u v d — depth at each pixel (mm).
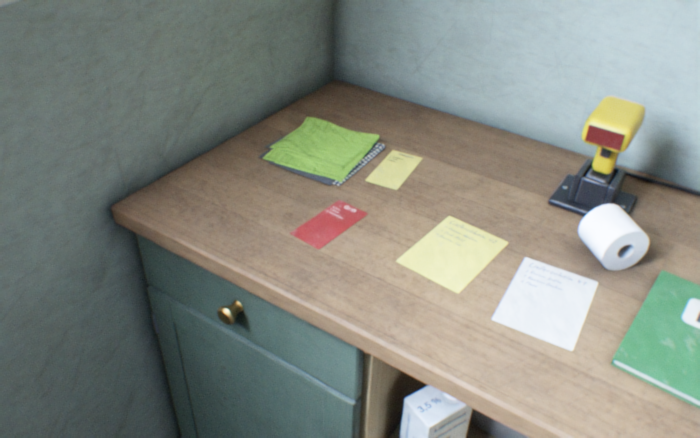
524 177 1095
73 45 840
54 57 822
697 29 959
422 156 1142
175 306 1082
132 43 922
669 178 1105
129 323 1137
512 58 1158
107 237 1018
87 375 1092
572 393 720
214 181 1052
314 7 1264
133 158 1004
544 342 782
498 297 845
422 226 969
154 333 1208
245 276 870
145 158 1026
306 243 926
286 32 1217
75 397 1086
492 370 743
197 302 1038
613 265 891
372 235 946
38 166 862
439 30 1213
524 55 1143
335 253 909
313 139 1154
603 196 983
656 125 1072
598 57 1070
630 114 907
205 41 1045
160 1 937
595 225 892
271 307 919
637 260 896
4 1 735
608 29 1038
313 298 832
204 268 970
